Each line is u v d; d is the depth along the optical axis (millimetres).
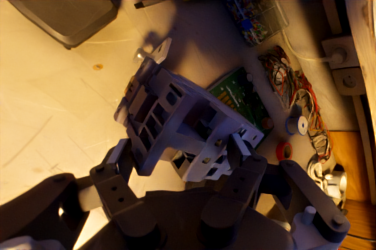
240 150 127
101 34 215
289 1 417
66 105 202
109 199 67
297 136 605
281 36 486
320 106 673
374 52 146
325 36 456
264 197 530
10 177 184
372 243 826
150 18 251
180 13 281
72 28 181
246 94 412
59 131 201
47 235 63
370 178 804
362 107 569
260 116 453
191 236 69
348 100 594
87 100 216
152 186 312
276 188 124
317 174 703
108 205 65
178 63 303
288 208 119
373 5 126
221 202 73
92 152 232
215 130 134
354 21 134
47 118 193
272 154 529
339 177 792
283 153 532
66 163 210
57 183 75
